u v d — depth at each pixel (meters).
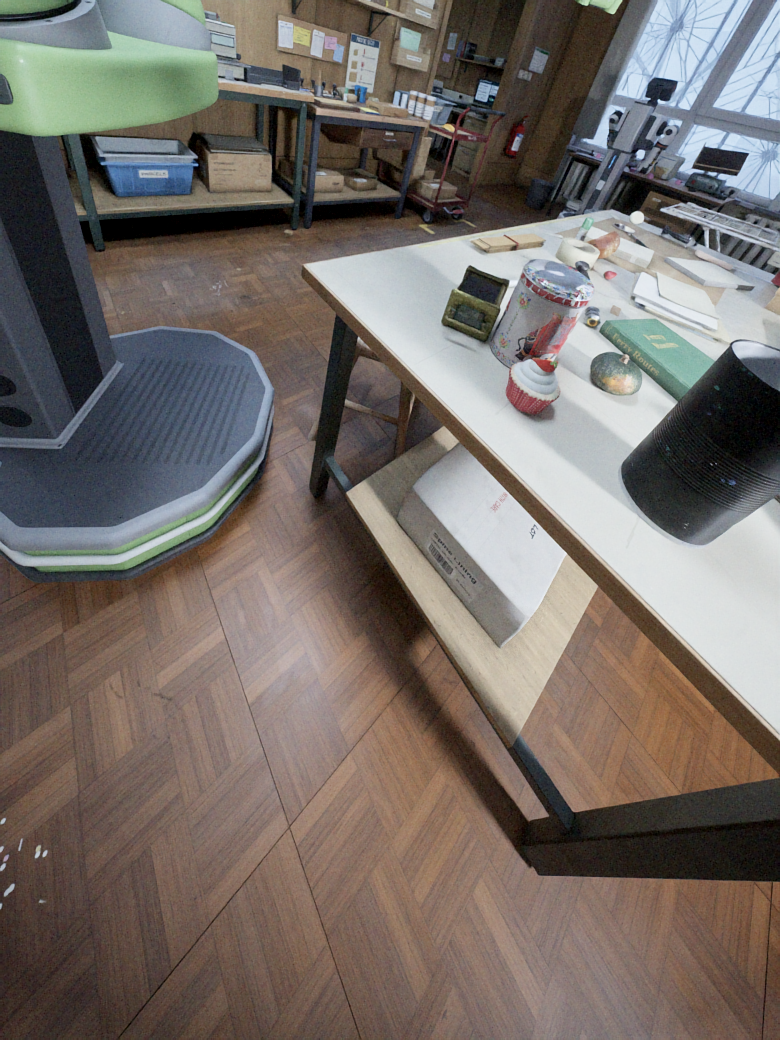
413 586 0.752
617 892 0.628
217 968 0.510
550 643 0.722
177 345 1.096
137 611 0.789
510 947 0.568
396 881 0.593
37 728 0.641
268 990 0.505
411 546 0.814
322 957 0.531
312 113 2.209
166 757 0.644
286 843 0.600
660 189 3.362
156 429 0.867
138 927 0.521
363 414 1.350
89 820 0.580
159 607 0.802
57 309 0.735
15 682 0.677
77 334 0.805
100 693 0.687
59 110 0.355
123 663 0.724
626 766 0.754
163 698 0.698
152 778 0.624
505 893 0.605
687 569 0.356
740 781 0.771
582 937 0.587
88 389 0.871
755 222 3.574
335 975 0.523
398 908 0.575
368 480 0.920
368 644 0.825
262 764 0.660
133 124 0.439
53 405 0.759
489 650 0.693
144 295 1.635
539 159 4.950
